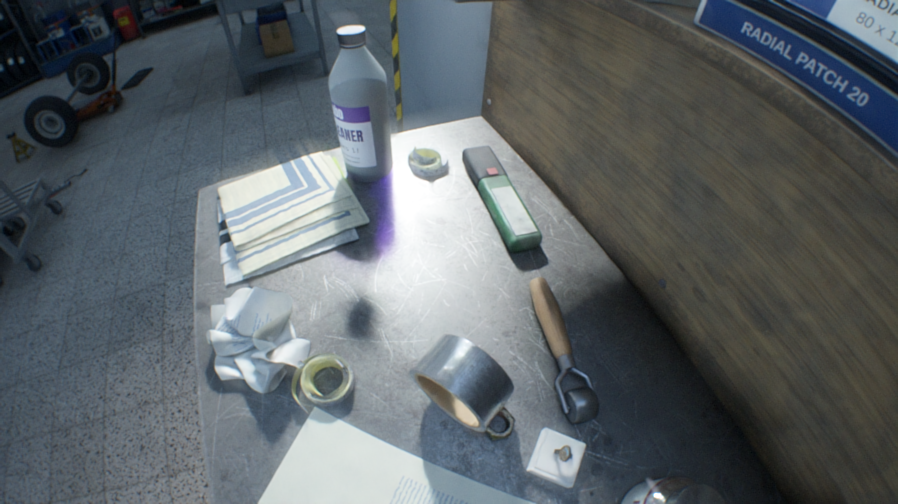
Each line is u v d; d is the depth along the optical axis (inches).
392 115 92.96
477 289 18.61
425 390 14.40
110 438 39.89
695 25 7.03
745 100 10.07
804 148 8.67
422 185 23.56
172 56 132.72
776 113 9.19
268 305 15.47
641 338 16.90
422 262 19.61
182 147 84.84
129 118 97.48
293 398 14.71
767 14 5.43
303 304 17.73
